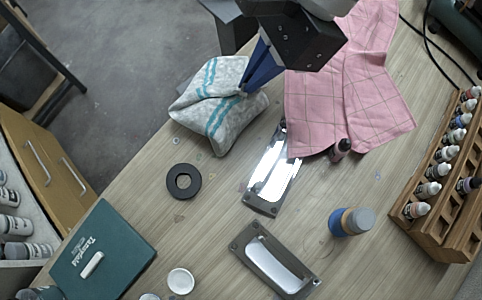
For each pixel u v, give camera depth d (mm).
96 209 461
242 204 473
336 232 440
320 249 442
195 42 1460
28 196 717
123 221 452
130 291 444
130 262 433
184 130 515
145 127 1352
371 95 504
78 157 1341
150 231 471
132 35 1516
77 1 1672
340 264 432
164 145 510
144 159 506
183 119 457
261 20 346
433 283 399
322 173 476
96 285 424
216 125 439
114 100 1408
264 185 475
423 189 398
